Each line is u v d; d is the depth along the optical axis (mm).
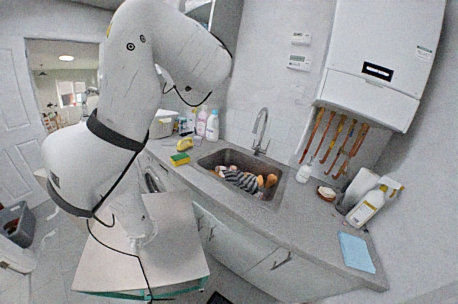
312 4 332
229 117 964
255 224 363
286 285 430
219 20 485
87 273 169
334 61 280
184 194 549
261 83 727
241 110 881
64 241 574
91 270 181
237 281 740
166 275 245
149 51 94
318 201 491
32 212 570
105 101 96
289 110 688
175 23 92
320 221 381
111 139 119
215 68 141
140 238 294
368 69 217
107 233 293
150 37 88
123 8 54
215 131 940
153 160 826
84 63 2149
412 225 145
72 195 87
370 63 204
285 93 663
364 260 206
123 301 439
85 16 518
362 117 320
